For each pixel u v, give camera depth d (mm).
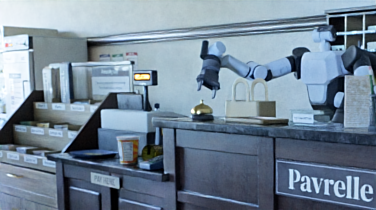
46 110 3572
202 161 2117
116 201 2525
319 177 1737
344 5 4338
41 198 3077
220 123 1927
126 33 6184
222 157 2043
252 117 2092
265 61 4924
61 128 3273
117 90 3295
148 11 5926
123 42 6258
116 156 2717
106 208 2541
